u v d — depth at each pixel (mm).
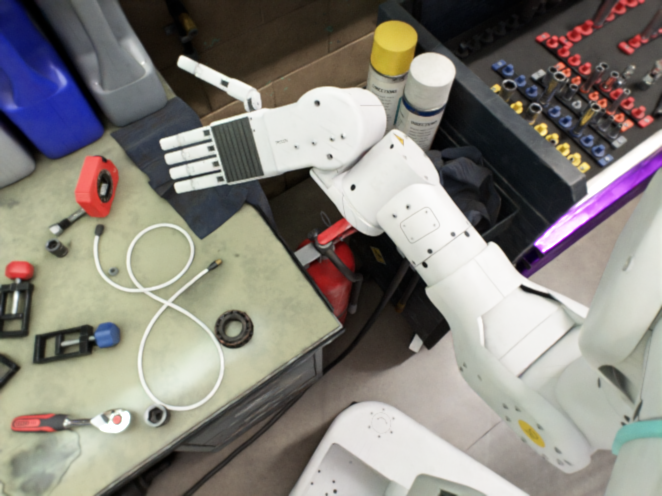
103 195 751
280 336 684
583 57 909
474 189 731
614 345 199
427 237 464
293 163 486
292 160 485
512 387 413
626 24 951
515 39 927
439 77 621
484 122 677
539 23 948
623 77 858
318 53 1362
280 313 699
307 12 1214
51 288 710
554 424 383
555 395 396
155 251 739
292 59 1317
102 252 736
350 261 909
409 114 679
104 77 740
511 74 875
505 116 651
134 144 814
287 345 679
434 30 868
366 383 1577
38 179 792
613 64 903
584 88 856
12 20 652
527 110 810
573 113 847
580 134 817
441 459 1137
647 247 181
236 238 751
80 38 724
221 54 1153
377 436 1156
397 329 1659
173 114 852
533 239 725
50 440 619
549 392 400
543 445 413
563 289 1734
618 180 781
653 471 129
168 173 794
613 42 928
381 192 477
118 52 718
